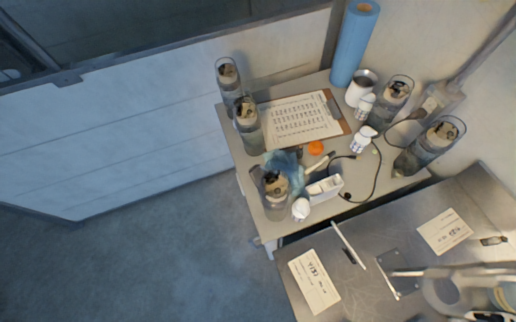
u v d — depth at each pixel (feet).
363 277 1.876
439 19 1.926
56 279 4.645
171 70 2.843
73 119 2.923
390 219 2.087
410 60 2.323
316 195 1.977
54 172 3.577
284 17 2.773
